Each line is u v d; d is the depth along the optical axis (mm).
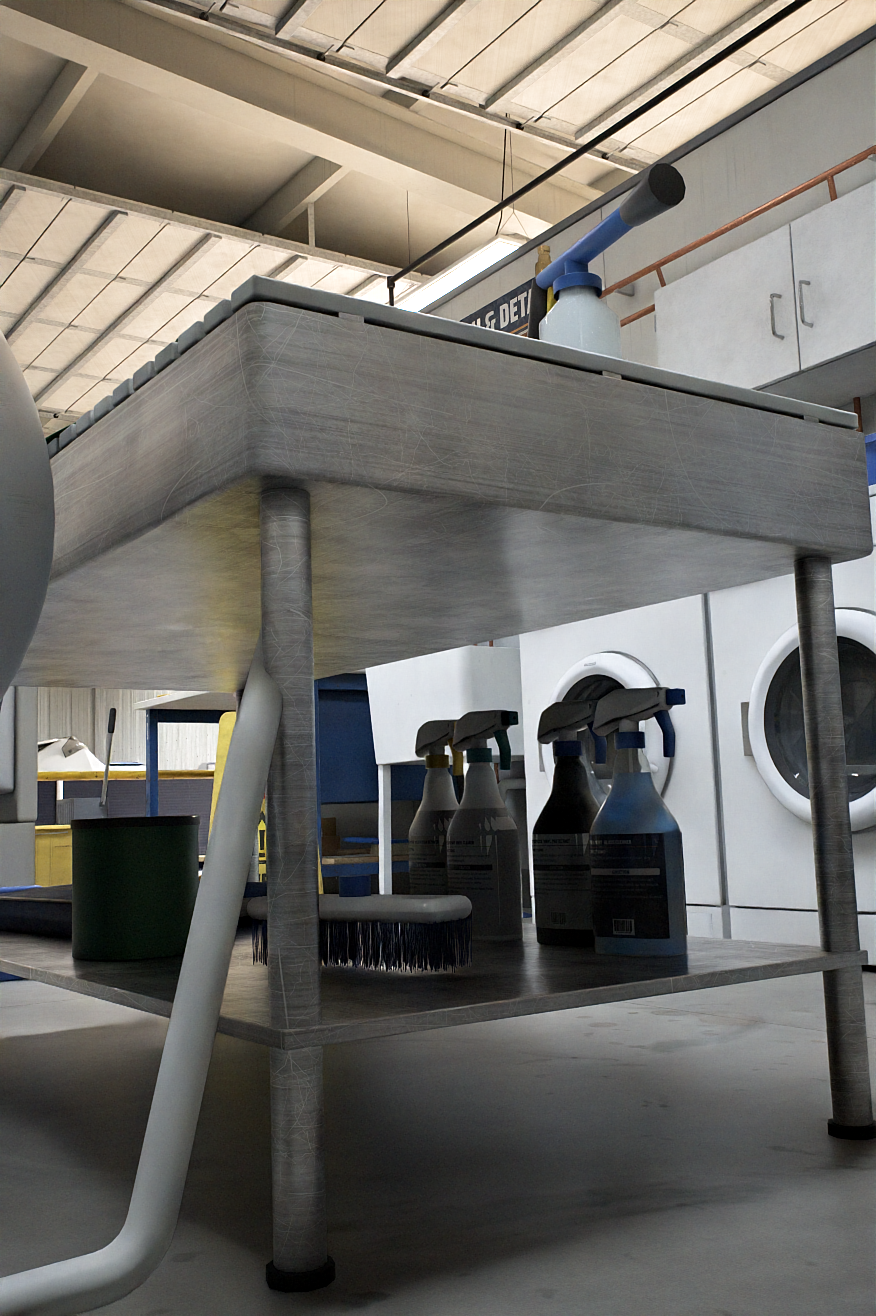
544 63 5861
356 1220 1086
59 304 8466
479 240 8516
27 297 8336
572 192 7543
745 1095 1502
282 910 964
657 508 1190
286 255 7854
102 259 7819
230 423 996
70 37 5781
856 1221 1037
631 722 1381
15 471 1125
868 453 2728
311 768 987
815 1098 1474
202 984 863
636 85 6145
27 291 8244
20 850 3290
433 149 6984
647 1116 1416
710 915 2881
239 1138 1383
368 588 1460
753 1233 1017
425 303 7547
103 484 1230
